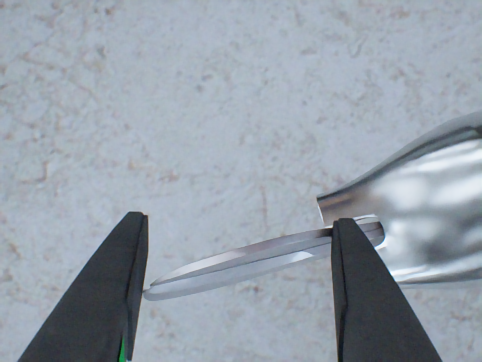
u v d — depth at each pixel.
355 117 0.555
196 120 0.558
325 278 0.553
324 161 0.555
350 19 0.557
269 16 0.559
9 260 0.558
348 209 0.372
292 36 0.558
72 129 0.560
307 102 0.556
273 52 0.558
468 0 0.556
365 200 0.373
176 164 0.557
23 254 0.558
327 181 0.555
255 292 0.554
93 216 0.558
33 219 0.559
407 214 0.371
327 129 0.556
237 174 0.556
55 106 0.560
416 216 0.371
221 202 0.556
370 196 0.374
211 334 0.554
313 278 0.553
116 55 0.560
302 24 0.558
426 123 0.554
